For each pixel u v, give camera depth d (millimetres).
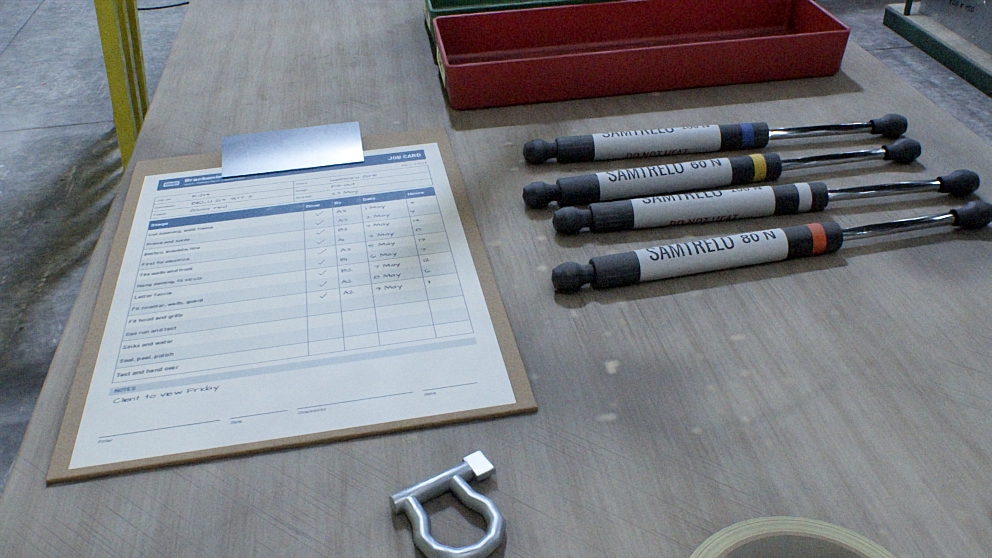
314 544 403
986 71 2901
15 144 2895
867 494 414
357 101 790
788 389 473
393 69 846
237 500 426
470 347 505
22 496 433
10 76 3371
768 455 436
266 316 536
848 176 651
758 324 517
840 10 3594
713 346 503
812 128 688
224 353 509
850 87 774
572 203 629
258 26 956
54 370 508
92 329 533
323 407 470
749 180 643
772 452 437
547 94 765
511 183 661
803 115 734
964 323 511
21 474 444
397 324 524
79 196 2598
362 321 528
